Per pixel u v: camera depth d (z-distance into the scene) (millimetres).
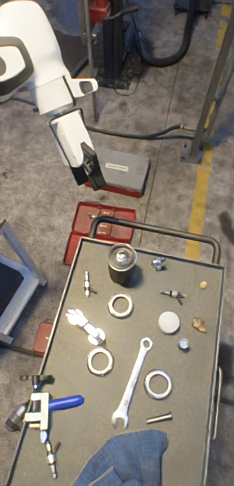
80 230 1935
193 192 2047
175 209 1995
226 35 1420
